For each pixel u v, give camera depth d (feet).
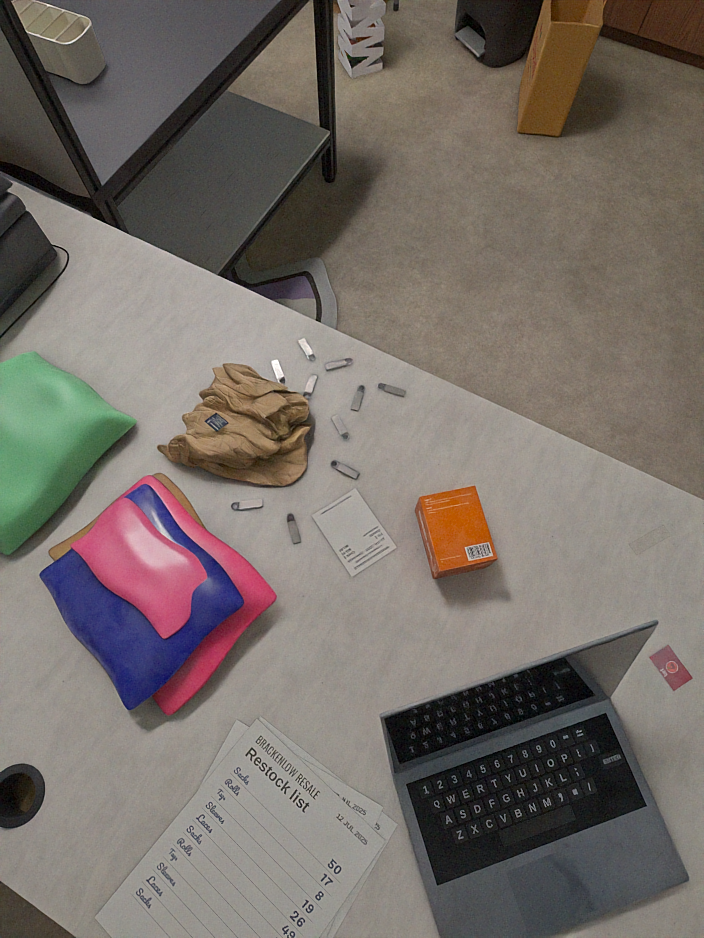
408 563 2.629
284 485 2.754
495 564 2.627
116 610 2.401
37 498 2.580
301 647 2.491
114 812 2.260
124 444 2.850
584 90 8.122
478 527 2.482
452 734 2.091
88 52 4.304
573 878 2.146
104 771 2.313
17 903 4.587
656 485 2.771
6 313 3.141
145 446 2.846
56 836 2.230
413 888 2.168
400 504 2.734
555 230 7.171
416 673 2.452
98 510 2.722
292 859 2.196
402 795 2.248
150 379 2.987
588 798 2.244
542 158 7.630
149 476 2.703
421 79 8.206
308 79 8.204
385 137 7.774
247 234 6.162
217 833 2.228
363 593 2.578
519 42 8.045
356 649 2.489
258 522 2.701
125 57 4.556
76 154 3.773
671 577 2.605
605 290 6.829
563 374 6.400
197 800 2.269
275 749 2.336
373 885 2.171
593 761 2.292
